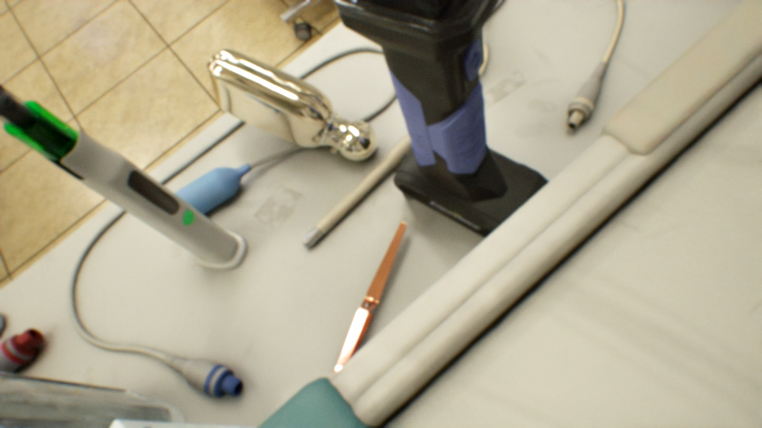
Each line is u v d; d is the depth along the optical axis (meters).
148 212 0.283
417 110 0.244
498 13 0.407
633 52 0.364
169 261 0.378
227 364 0.334
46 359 0.366
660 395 0.086
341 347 0.321
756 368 0.084
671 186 0.100
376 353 0.094
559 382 0.090
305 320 0.334
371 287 0.324
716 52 0.103
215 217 0.385
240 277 0.359
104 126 1.749
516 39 0.392
